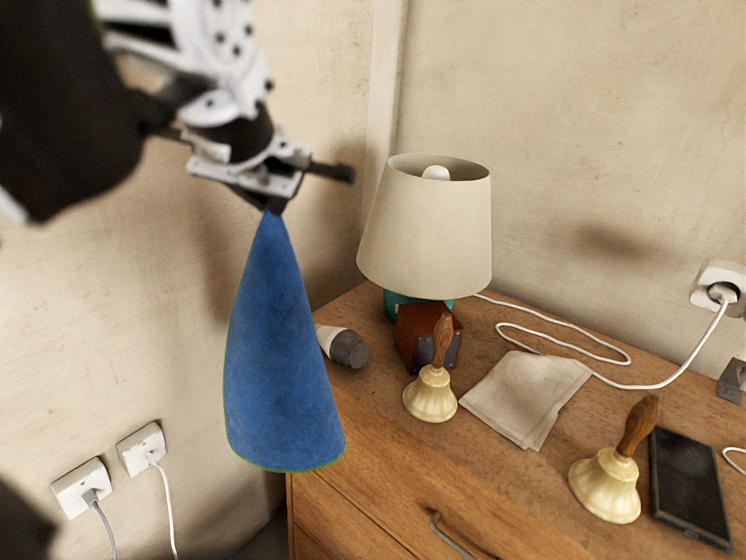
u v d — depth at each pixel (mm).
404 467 631
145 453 757
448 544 581
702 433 603
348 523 807
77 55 165
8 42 140
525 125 881
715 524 469
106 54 179
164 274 696
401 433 576
